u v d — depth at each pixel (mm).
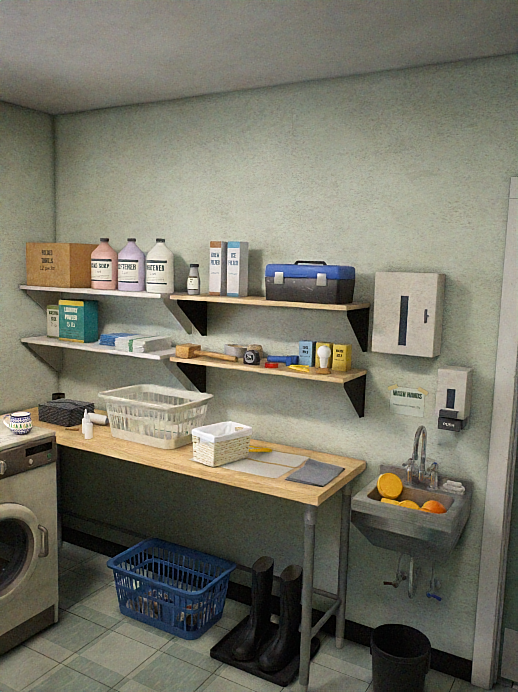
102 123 3425
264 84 2862
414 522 2374
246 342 3098
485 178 2460
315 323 2897
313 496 2392
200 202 3152
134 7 2027
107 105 3336
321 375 2611
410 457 2731
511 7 1946
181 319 3172
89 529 3804
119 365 3543
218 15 2074
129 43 2367
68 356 3743
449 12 1997
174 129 3187
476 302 2525
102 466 3693
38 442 2809
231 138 3023
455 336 2581
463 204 2512
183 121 3154
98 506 3744
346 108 2717
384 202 2674
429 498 2599
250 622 2899
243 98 2968
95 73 2764
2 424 2976
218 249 2947
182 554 3297
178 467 2716
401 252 2659
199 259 3190
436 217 2571
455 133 2500
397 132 2616
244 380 3127
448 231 2552
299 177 2863
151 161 3282
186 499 3394
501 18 2034
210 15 2076
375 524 2458
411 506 2516
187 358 2951
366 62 2512
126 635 2964
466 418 2570
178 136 3179
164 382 3389
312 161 2823
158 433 2910
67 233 3644
